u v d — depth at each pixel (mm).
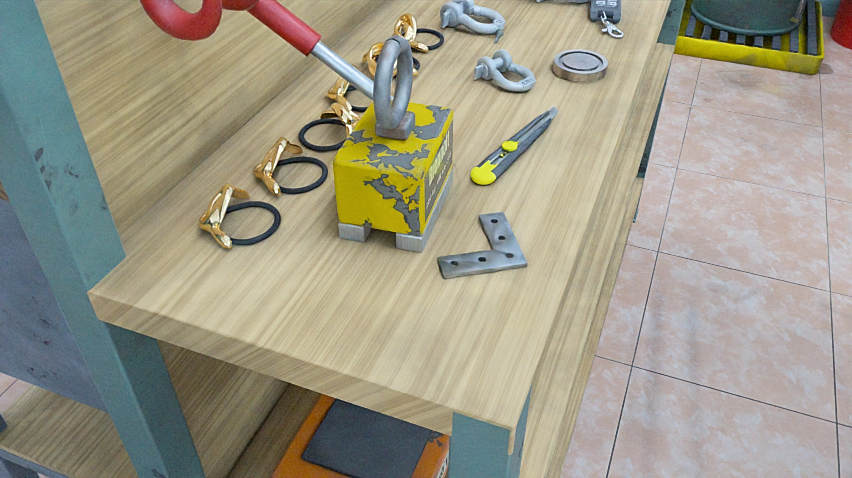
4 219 810
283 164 604
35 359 1006
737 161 2139
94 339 529
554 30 811
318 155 617
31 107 412
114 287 493
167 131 561
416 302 480
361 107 671
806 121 2313
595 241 1085
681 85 2503
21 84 402
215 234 521
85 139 485
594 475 1341
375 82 461
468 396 420
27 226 469
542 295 484
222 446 761
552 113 655
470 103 685
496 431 413
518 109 676
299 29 542
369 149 496
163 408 605
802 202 1983
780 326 1627
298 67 726
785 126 2290
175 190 579
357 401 448
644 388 1495
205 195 574
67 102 436
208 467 743
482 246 524
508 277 498
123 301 483
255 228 541
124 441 622
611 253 1065
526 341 453
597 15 827
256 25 640
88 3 461
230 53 614
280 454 805
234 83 629
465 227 541
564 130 646
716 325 1631
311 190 578
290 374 458
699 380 1511
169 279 499
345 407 757
